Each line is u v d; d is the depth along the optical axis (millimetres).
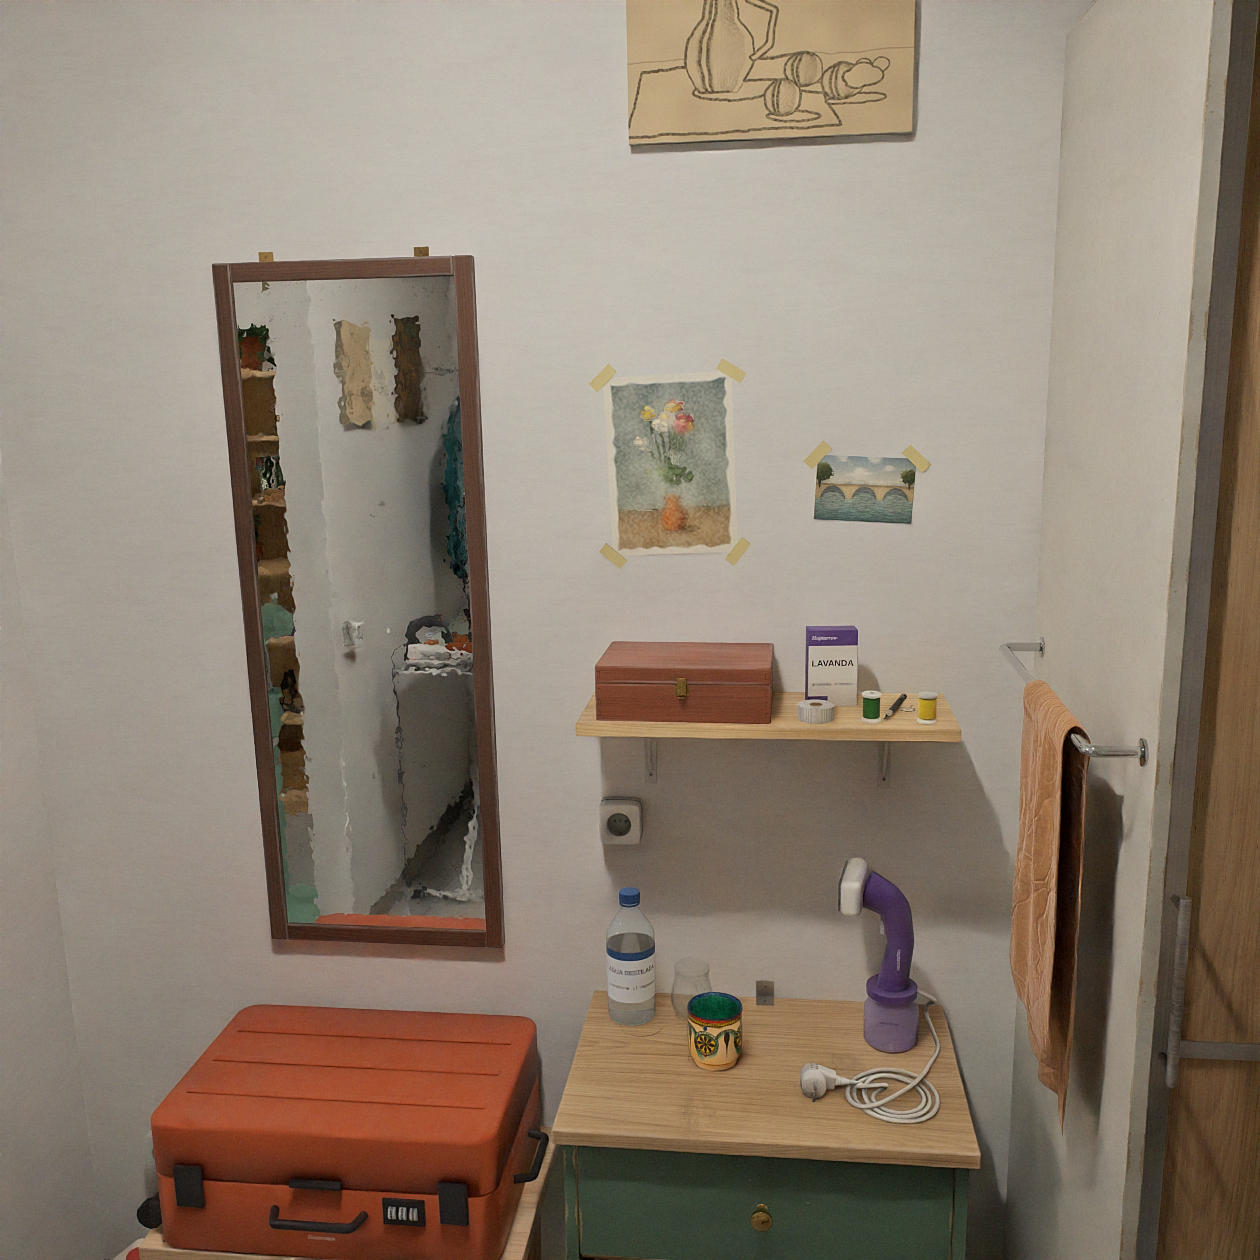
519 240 1833
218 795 2092
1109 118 1456
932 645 1886
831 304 1798
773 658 1922
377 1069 1929
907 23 1689
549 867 2045
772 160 1765
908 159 1743
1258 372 1189
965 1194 1660
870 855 1971
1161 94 1257
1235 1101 1351
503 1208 1812
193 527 1994
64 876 2163
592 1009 2015
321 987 2147
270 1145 1780
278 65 1822
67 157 1890
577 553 1924
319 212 1861
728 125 1746
